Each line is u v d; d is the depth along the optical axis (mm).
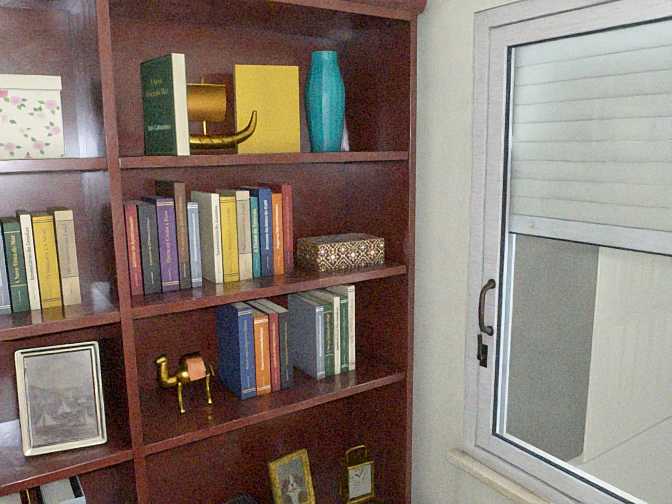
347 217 1721
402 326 1556
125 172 1359
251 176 1541
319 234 1689
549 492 1291
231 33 1451
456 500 1555
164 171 1410
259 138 1418
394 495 1676
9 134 1006
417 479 1691
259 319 1394
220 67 1449
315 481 1775
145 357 1452
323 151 1452
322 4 1251
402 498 1644
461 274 1445
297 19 1360
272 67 1398
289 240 1424
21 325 1026
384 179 1550
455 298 1473
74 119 1280
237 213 1335
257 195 1364
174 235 1257
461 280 1447
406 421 1588
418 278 1587
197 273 1299
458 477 1538
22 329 1022
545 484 1307
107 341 1265
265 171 1562
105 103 1040
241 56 1475
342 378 1524
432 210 1509
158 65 1123
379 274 1463
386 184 1545
